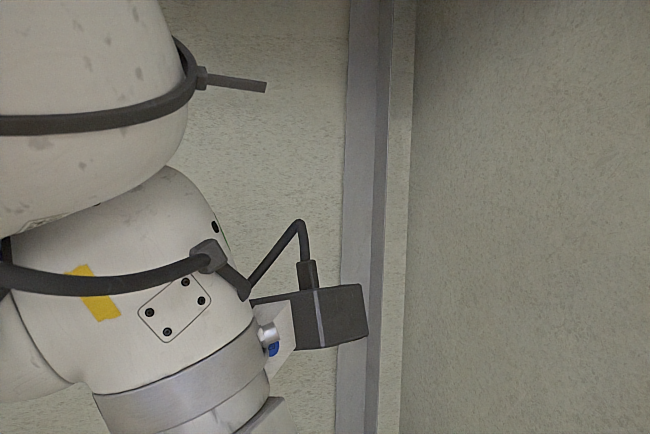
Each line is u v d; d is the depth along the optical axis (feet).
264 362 0.746
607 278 1.000
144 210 0.643
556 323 1.131
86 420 1.597
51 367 0.639
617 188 0.981
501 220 1.330
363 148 1.730
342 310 0.936
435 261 1.664
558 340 1.125
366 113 1.726
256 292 1.727
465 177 1.500
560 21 1.137
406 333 1.862
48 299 0.607
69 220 0.628
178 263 0.588
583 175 1.064
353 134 1.717
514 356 1.269
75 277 0.458
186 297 0.656
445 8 1.632
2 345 0.584
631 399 0.943
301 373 1.788
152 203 0.649
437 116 1.669
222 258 0.653
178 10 1.605
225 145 1.670
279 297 0.939
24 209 0.458
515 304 1.269
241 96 1.675
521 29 1.266
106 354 0.643
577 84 1.085
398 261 1.870
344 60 1.768
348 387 1.764
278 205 1.731
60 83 0.399
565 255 1.109
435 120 1.682
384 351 1.874
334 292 0.929
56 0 0.368
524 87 1.251
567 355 1.098
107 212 0.633
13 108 0.390
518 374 1.253
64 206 0.486
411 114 1.851
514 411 1.265
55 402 1.568
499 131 1.345
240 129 1.681
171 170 0.713
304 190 1.754
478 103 1.442
